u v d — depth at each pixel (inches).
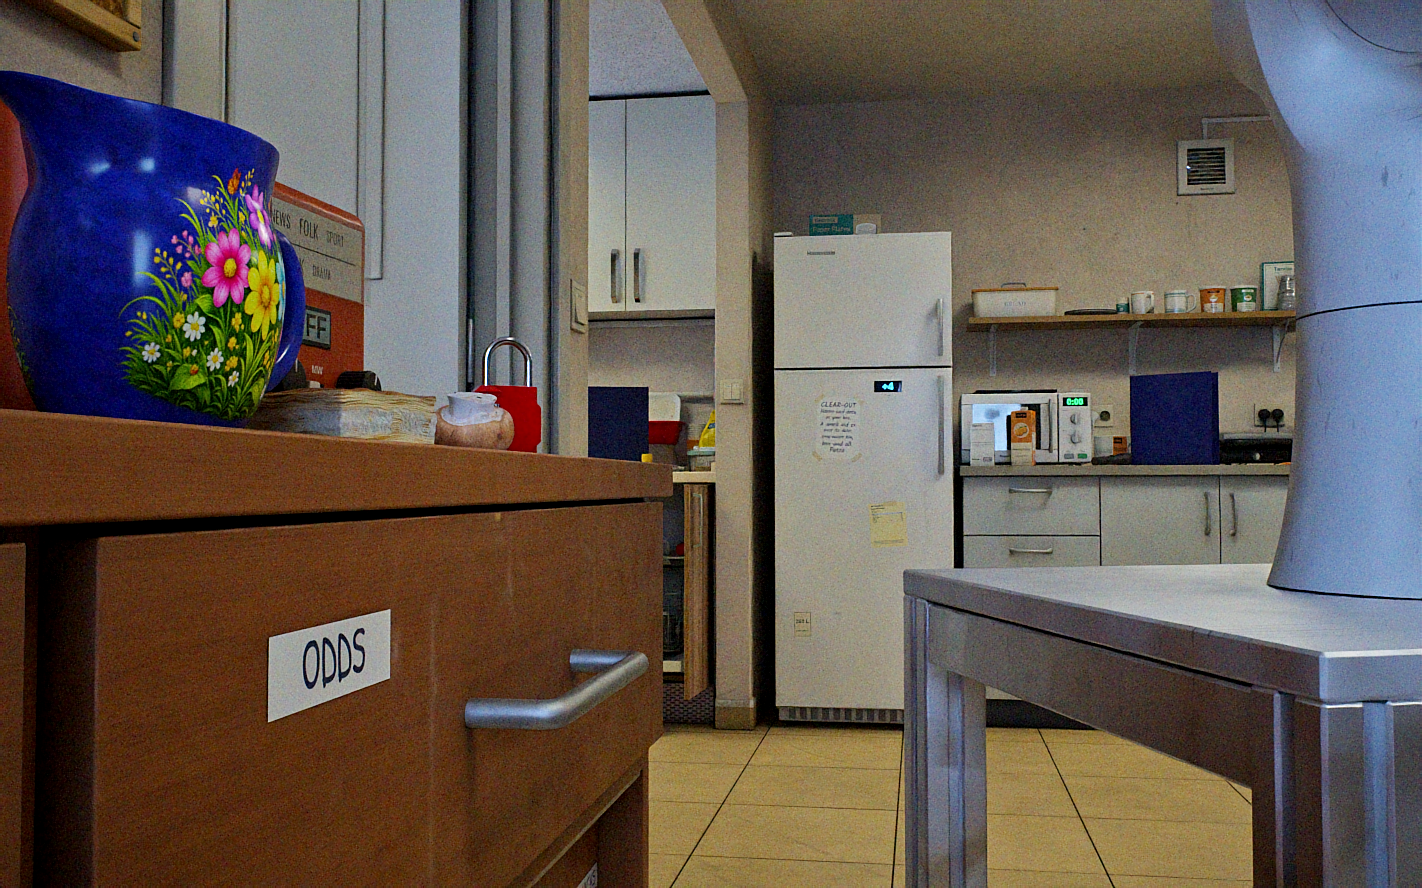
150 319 17.52
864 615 165.76
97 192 17.49
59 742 10.14
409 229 76.59
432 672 17.01
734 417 168.42
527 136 77.58
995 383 190.97
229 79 78.37
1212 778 138.70
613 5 156.07
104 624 10.19
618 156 190.57
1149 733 19.74
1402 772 15.74
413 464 16.23
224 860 11.91
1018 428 168.51
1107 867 106.56
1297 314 25.70
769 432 190.42
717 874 104.83
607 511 26.56
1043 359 189.97
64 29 33.72
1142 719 19.95
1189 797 130.33
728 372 168.76
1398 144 23.56
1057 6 156.66
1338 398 24.17
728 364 168.80
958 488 187.02
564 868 29.19
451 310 76.08
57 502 9.53
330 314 30.26
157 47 37.84
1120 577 28.26
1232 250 186.20
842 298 167.67
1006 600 24.96
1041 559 166.25
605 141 190.97
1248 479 162.50
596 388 178.58
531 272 77.24
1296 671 16.07
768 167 191.58
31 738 10.06
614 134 190.79
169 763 11.05
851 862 108.18
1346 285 24.10
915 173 193.99
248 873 12.34
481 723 18.19
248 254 18.54
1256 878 16.87
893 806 126.88
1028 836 115.98
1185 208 187.47
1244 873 104.82
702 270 187.90
